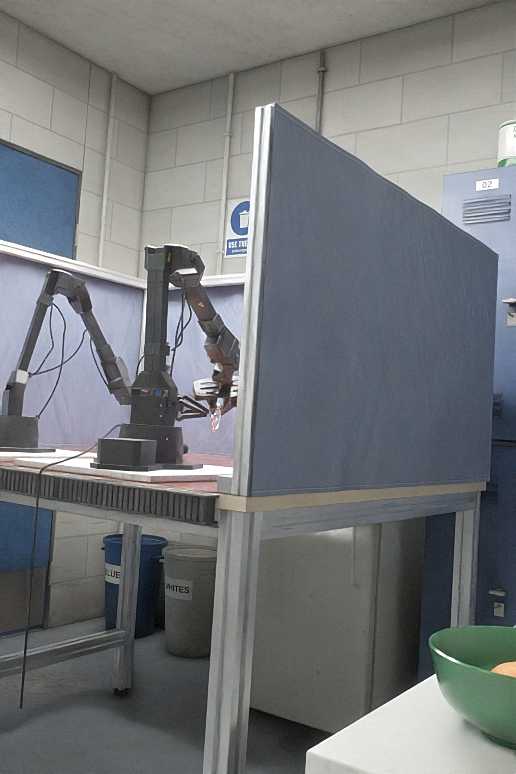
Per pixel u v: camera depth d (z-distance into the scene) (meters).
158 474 1.296
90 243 3.534
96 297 2.573
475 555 1.967
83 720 2.390
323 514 1.341
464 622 1.939
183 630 3.087
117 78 3.654
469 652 0.636
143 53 3.403
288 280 1.206
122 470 1.332
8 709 2.440
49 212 3.338
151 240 3.757
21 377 1.778
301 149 1.229
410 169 2.978
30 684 2.676
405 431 1.566
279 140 1.176
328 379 1.307
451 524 2.303
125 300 2.684
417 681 2.571
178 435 1.508
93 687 2.686
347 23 3.046
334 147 1.315
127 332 2.692
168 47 3.334
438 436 1.715
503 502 2.218
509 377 2.239
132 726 2.367
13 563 3.218
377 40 3.112
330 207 1.308
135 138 3.761
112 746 2.214
